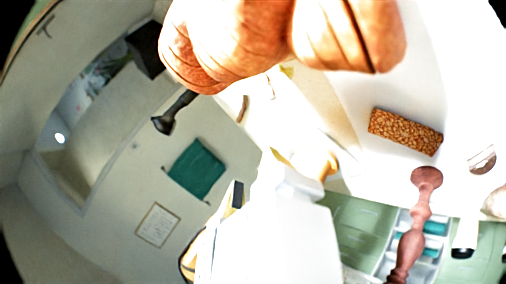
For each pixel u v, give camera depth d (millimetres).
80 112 3174
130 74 1999
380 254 1024
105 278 863
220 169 1679
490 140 60
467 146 103
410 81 129
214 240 105
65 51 436
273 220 63
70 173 1453
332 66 70
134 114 2134
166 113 364
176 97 1449
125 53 2199
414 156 198
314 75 223
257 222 70
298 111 315
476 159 89
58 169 1276
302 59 75
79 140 1564
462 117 93
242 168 1917
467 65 54
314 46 60
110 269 997
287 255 56
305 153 357
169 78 2400
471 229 99
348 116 242
